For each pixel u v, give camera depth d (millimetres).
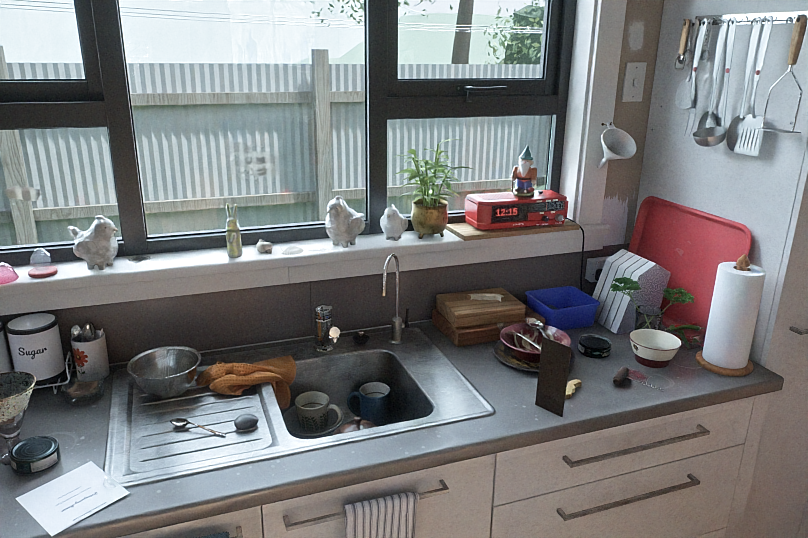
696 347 1796
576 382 1574
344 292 1820
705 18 1722
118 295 1578
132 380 1576
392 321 1773
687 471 1657
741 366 1650
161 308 1653
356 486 1304
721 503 1750
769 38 1585
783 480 1887
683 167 1891
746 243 1701
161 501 1165
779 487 1891
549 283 2062
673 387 1583
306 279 1737
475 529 1457
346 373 1739
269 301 1750
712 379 1624
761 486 1858
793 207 1573
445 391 1543
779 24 1556
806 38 1496
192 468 1252
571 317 1878
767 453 1819
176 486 1205
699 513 1730
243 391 1543
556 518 1540
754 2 1614
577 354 1745
